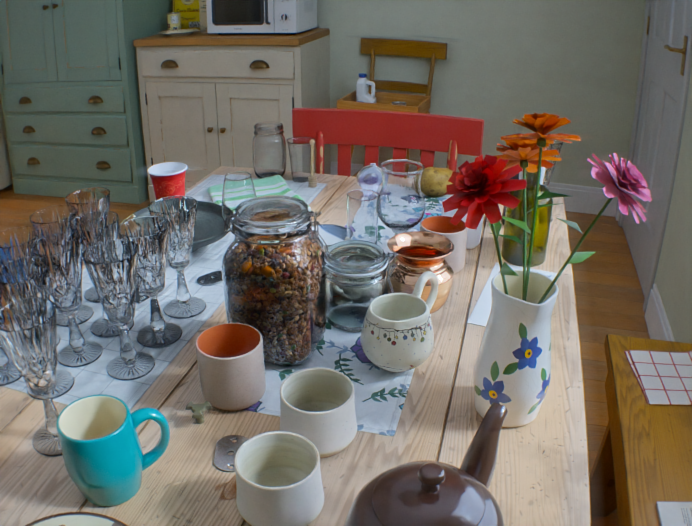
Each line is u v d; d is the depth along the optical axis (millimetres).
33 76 3339
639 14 2922
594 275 2750
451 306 997
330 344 899
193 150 3342
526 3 3055
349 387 709
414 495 479
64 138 3441
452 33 3217
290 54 2970
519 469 675
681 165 2129
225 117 3206
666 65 2427
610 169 631
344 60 3421
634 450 1113
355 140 1577
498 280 721
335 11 3317
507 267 643
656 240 2440
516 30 3127
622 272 2777
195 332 923
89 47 3189
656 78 2617
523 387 705
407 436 728
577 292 2611
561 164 3359
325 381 735
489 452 573
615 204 3351
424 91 3277
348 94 3202
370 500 503
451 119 1496
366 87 3192
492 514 489
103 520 575
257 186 1453
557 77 3173
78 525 567
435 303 949
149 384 807
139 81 3238
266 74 3042
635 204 610
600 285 2666
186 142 3332
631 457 1097
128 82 3215
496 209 583
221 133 3249
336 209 1361
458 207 612
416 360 806
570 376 829
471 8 3138
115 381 810
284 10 2976
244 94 3128
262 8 2996
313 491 586
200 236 1163
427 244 990
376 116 1542
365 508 497
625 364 1365
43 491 625
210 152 3310
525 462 685
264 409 769
